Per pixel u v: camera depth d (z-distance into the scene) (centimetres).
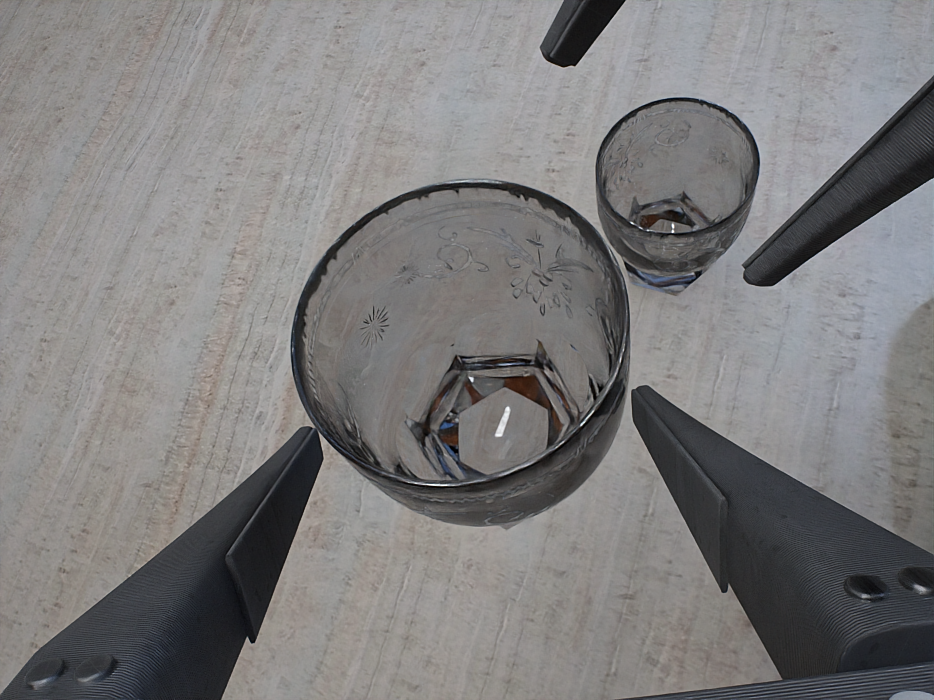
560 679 34.9
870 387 35.5
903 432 34.4
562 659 35.2
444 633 37.0
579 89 45.4
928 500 33.2
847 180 10.0
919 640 6.7
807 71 41.8
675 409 13.5
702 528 10.8
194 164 51.8
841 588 7.3
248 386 44.7
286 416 43.3
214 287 47.8
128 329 48.6
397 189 46.5
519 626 36.2
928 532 32.8
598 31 13.9
